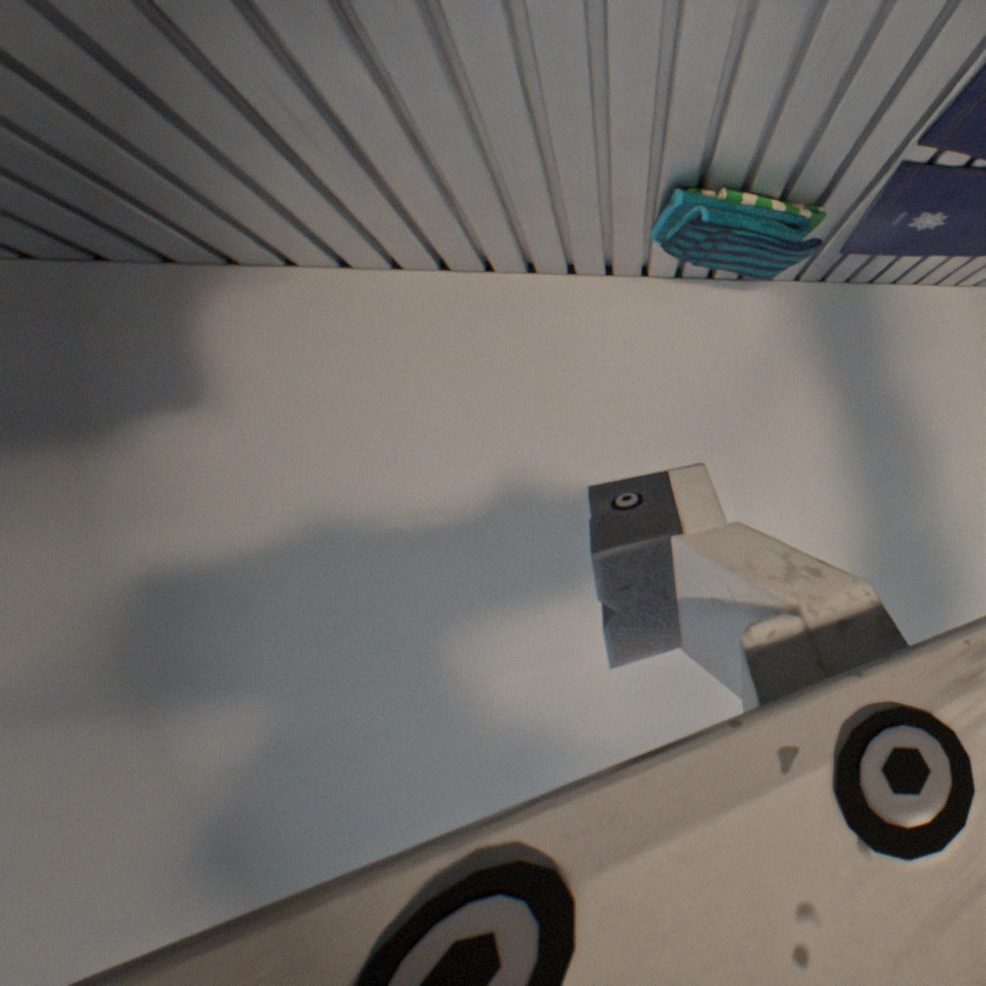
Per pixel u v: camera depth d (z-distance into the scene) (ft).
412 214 1.479
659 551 0.206
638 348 2.068
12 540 1.331
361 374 1.687
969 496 2.623
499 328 1.875
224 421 1.533
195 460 1.494
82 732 1.324
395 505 1.665
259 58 0.945
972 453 2.678
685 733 1.900
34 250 1.394
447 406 1.769
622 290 2.081
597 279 2.048
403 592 1.636
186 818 1.371
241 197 1.306
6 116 0.988
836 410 2.391
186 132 1.102
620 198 1.549
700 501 0.225
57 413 1.400
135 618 1.395
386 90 1.092
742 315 2.278
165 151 1.126
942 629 2.425
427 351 1.772
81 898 1.279
